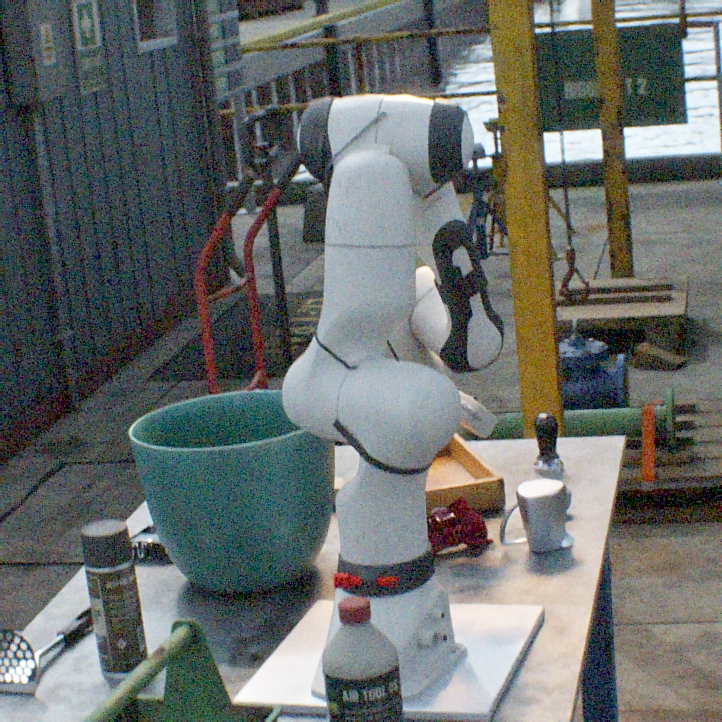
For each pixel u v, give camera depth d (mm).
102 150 7466
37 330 6685
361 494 2105
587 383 5504
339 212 2063
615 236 7688
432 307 2442
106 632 2230
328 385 2107
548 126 10890
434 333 2433
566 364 5484
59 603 2528
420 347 2501
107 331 7447
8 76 6483
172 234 8351
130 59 7862
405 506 2115
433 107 2118
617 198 7642
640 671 4097
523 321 4465
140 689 1790
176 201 8436
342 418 2093
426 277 2475
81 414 6883
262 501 2413
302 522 2458
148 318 7970
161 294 8162
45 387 6737
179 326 8274
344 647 1785
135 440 2462
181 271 8468
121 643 2233
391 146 2113
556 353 4486
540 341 4469
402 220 2064
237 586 2478
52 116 6931
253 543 2433
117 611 2222
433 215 2298
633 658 4173
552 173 11211
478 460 2832
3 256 6398
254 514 2416
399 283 2070
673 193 10580
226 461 2385
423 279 2472
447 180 2142
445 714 2035
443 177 2132
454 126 2106
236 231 10751
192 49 8776
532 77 4299
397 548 2125
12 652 2361
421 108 2122
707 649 4175
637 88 10719
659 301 7065
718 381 6452
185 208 8546
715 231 9282
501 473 2920
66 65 7095
